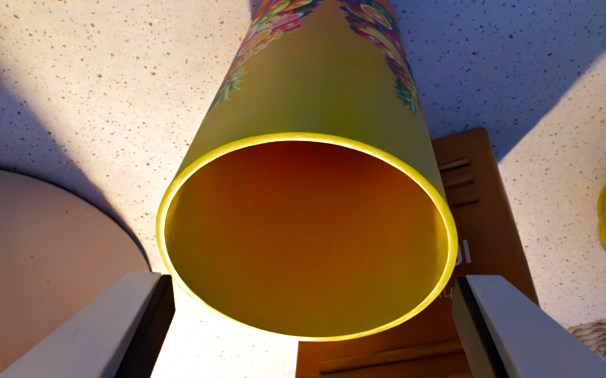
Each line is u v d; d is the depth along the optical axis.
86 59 0.263
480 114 0.267
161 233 0.152
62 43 0.258
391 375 0.191
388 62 0.174
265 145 0.232
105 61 0.263
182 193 0.164
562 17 0.233
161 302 0.102
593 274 0.332
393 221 0.195
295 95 0.142
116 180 0.311
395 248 0.186
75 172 0.309
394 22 0.217
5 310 0.253
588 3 0.229
